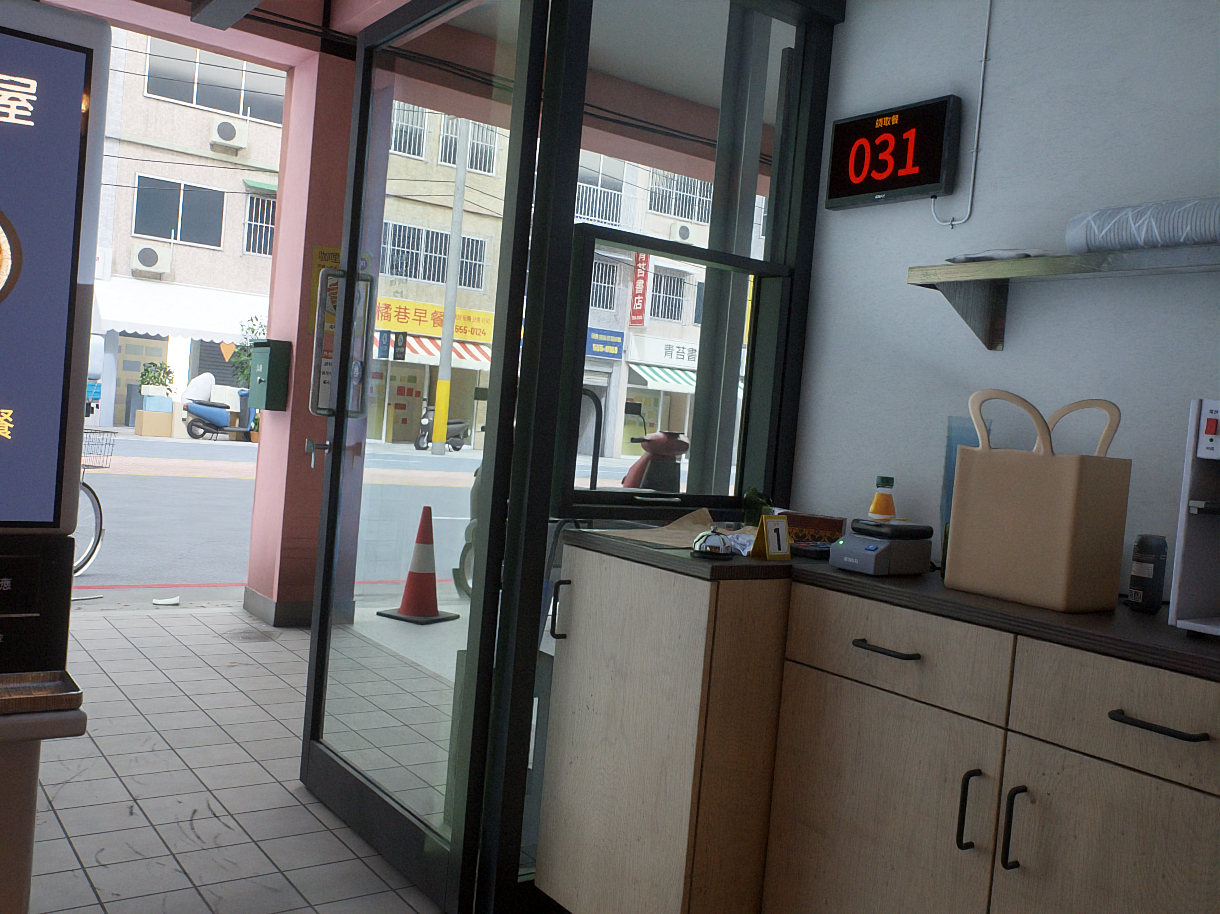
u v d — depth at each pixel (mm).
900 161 2546
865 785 1968
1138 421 2108
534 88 2377
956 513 1962
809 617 2098
